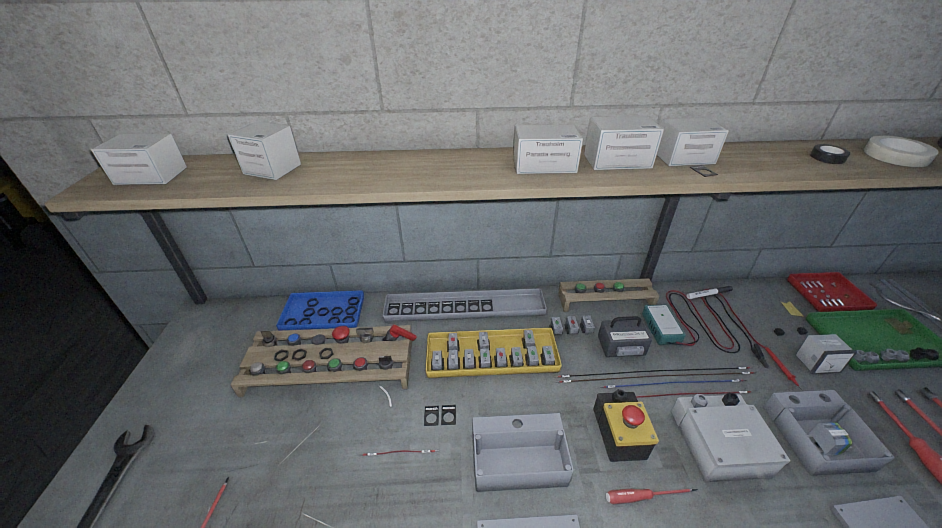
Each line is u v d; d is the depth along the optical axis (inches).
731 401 31.28
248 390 35.34
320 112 33.14
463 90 32.66
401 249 42.12
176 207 28.79
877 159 33.12
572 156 30.51
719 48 31.71
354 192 29.06
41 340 86.38
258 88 31.77
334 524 27.13
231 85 31.53
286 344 39.40
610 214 40.78
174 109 32.41
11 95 31.16
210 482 29.29
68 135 33.23
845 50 32.29
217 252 41.16
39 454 66.97
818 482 29.12
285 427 32.61
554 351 38.38
